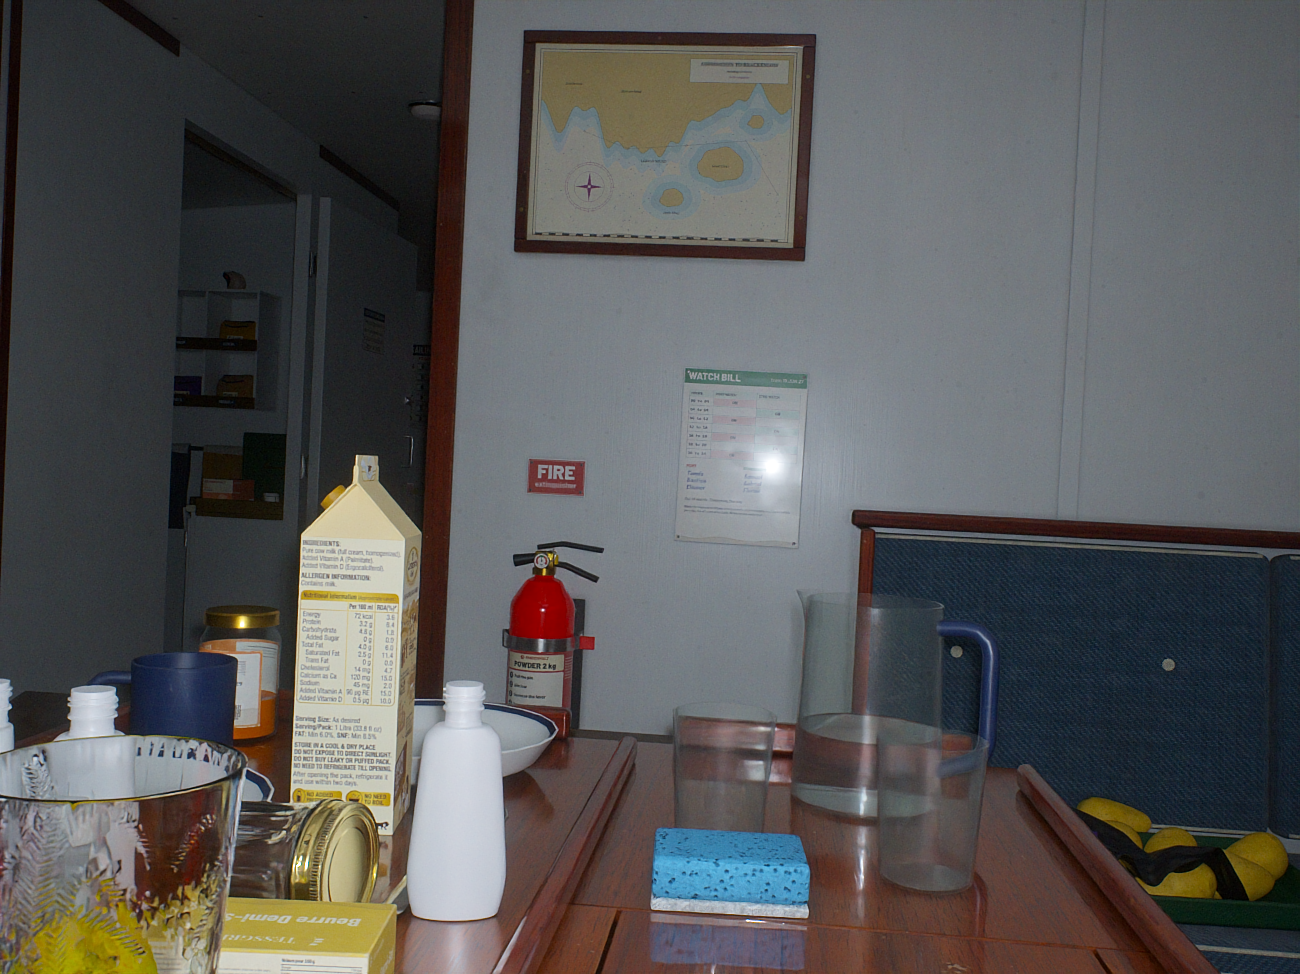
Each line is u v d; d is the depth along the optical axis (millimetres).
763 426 2018
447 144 2061
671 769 1041
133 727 937
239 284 4656
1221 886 1525
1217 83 1944
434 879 675
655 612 2044
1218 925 1484
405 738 862
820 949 663
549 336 2054
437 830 674
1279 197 1938
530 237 2045
